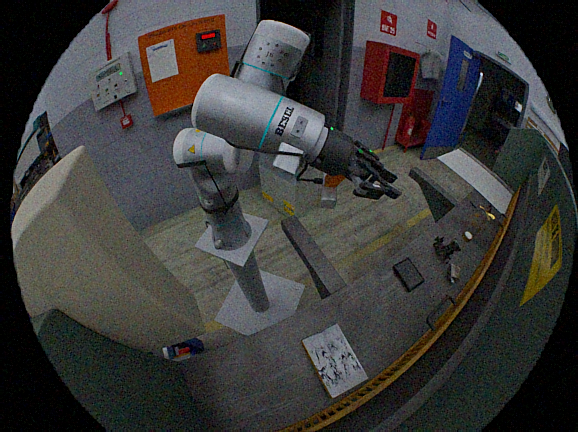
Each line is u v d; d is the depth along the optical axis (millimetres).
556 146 782
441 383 203
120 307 194
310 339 469
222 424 318
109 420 71
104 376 145
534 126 1145
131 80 908
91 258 132
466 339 246
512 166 893
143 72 966
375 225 1899
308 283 1524
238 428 316
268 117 260
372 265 1615
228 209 606
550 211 209
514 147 821
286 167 279
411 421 156
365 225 1900
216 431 300
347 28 1434
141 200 1650
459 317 382
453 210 815
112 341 221
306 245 701
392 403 225
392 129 2746
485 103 3672
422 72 2071
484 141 3902
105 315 186
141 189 1584
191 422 269
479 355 180
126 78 873
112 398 124
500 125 3819
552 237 153
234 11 964
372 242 1769
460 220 772
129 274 181
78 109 784
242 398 378
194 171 502
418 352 350
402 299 558
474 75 1730
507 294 251
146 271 231
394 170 2526
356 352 463
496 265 420
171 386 314
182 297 335
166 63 1021
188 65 1124
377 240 1781
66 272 117
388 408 215
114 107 1003
